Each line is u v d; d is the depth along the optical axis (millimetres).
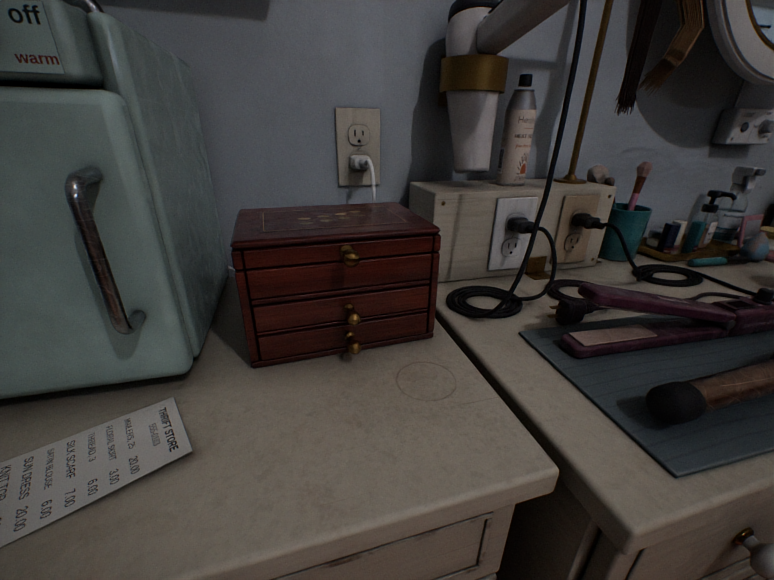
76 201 219
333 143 558
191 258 359
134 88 261
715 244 751
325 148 558
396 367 364
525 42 579
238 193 548
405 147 593
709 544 312
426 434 286
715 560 336
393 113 566
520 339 417
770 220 944
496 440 282
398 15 513
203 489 239
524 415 315
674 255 661
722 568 354
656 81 457
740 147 807
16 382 287
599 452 273
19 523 216
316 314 353
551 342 405
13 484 239
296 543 210
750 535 320
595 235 614
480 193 518
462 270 564
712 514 243
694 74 695
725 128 747
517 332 431
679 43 431
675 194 809
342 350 381
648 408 290
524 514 353
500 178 571
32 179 237
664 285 570
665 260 670
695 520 238
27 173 235
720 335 414
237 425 290
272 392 327
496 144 636
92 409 303
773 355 351
